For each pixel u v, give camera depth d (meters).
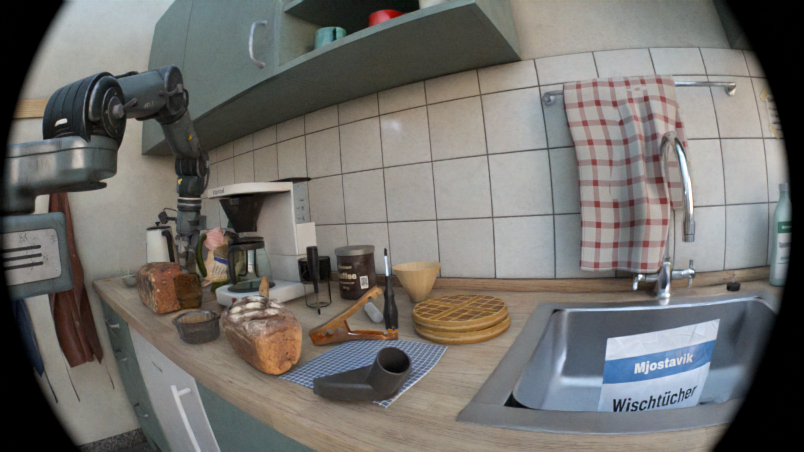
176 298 0.799
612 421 0.266
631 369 0.357
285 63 0.792
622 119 0.611
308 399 0.406
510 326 0.612
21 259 0.177
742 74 0.458
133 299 0.904
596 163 0.655
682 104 0.579
